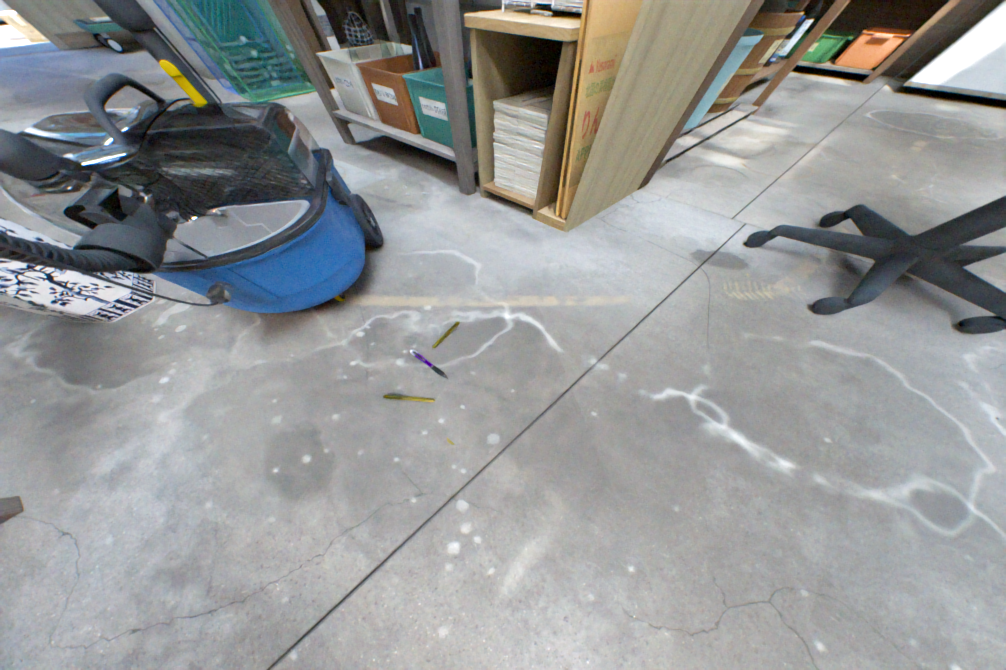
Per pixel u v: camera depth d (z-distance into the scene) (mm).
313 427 474
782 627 337
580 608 346
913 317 620
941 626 338
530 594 353
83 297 545
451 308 630
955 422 483
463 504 409
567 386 520
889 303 644
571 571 366
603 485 425
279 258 410
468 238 780
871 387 521
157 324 600
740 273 701
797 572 366
